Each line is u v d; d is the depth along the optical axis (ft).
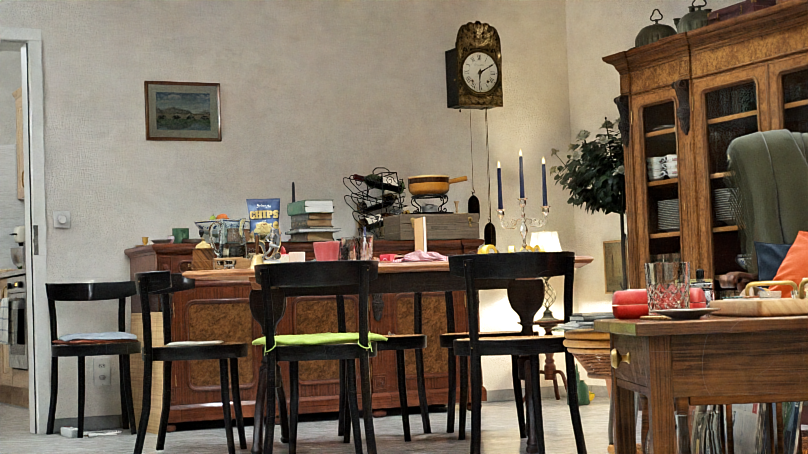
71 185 25.335
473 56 28.310
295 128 27.192
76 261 25.294
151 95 25.997
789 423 9.970
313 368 25.298
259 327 24.901
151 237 25.890
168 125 26.098
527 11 29.508
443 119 28.539
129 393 23.995
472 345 17.400
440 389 26.280
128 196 25.756
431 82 28.474
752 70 22.327
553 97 29.651
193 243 24.417
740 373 7.723
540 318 29.211
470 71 28.262
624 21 28.030
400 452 19.479
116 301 25.553
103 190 25.571
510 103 29.210
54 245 25.148
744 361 7.726
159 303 24.130
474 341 17.394
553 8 29.778
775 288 16.515
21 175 34.446
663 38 23.919
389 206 27.609
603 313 13.583
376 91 27.953
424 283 20.168
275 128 27.022
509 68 29.248
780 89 21.771
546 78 29.606
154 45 26.123
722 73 22.973
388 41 28.127
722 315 8.666
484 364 28.605
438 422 24.188
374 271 18.407
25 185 25.346
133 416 23.974
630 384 8.412
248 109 26.816
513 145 29.182
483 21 29.055
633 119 25.227
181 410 24.175
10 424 27.265
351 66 27.759
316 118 27.386
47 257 25.084
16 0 25.118
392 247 26.027
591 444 19.632
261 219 26.215
